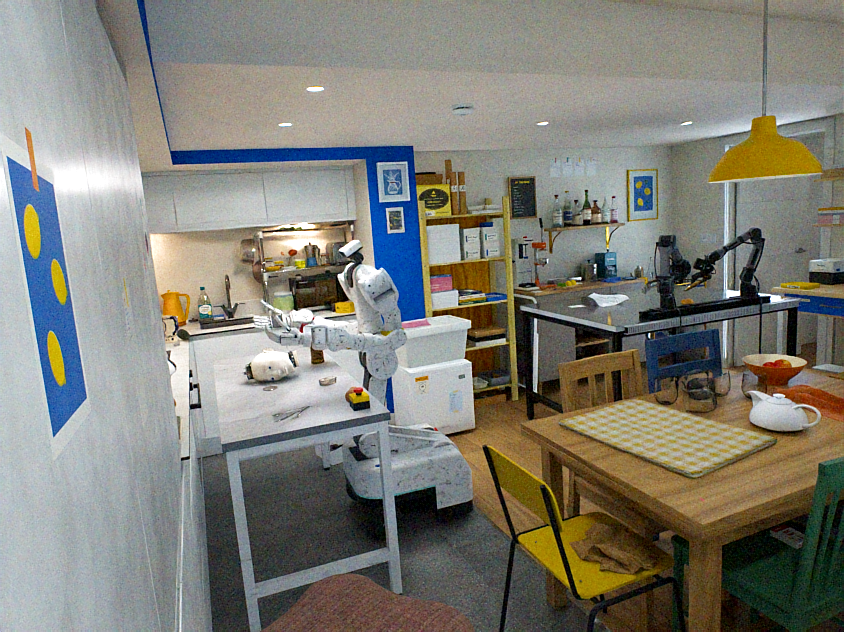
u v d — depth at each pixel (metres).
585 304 4.071
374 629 1.107
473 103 2.815
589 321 3.456
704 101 3.209
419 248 4.330
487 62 2.225
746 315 3.584
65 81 0.598
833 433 1.881
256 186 4.168
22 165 0.389
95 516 0.468
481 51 2.210
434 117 3.121
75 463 0.426
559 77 2.397
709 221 5.248
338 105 2.636
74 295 0.503
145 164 3.512
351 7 2.005
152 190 3.914
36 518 0.322
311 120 2.951
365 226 4.307
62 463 0.391
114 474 0.577
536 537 1.942
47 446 0.362
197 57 1.841
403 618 1.138
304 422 2.188
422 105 2.775
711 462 1.705
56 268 0.448
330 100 2.521
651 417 2.116
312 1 1.953
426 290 4.385
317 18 1.966
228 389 2.736
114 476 0.575
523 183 4.945
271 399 2.521
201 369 3.899
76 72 0.678
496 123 3.471
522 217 4.975
